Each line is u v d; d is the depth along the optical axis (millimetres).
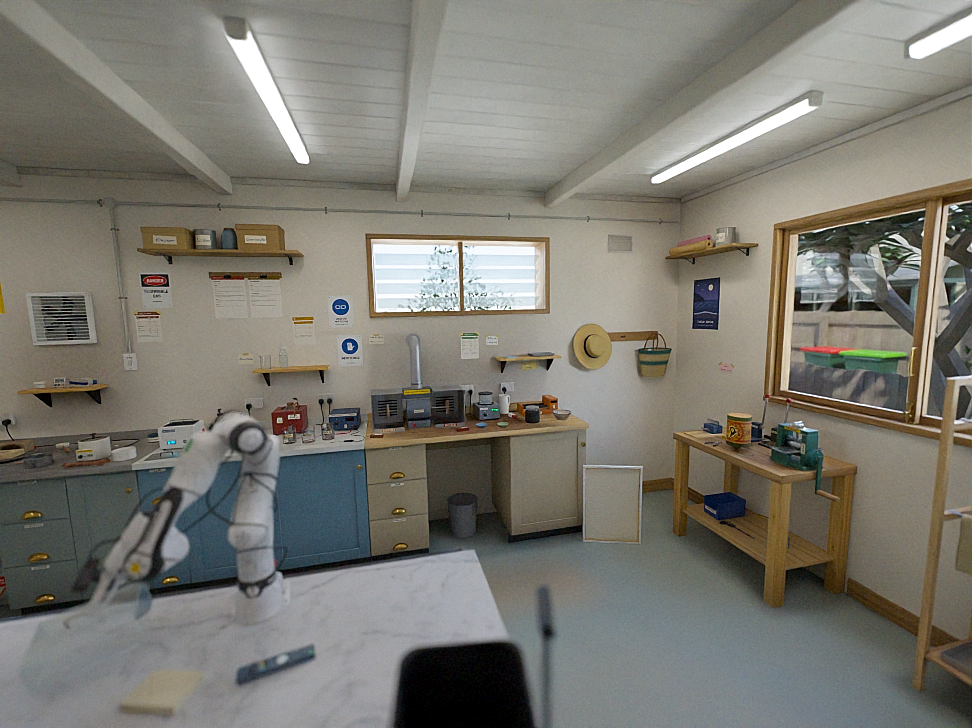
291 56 1581
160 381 2967
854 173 2388
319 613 1461
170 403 2997
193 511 2577
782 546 2390
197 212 2905
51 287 2760
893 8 1393
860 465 2432
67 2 1289
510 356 3495
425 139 2360
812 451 2371
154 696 1125
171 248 2719
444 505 3562
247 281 3025
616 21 1427
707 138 2430
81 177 2732
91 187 2750
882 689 1903
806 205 2665
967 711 1792
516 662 880
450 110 2028
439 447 3463
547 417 3309
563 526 3192
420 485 2894
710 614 2391
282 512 2708
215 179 2640
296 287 3105
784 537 2386
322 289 3148
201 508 2593
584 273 3625
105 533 2486
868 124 2287
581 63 1665
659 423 3971
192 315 2967
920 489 2161
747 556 2939
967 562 1740
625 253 3694
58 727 1071
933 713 1787
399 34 1469
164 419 2999
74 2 1290
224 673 1223
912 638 2189
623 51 1593
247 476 1384
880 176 2266
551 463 3118
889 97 1993
